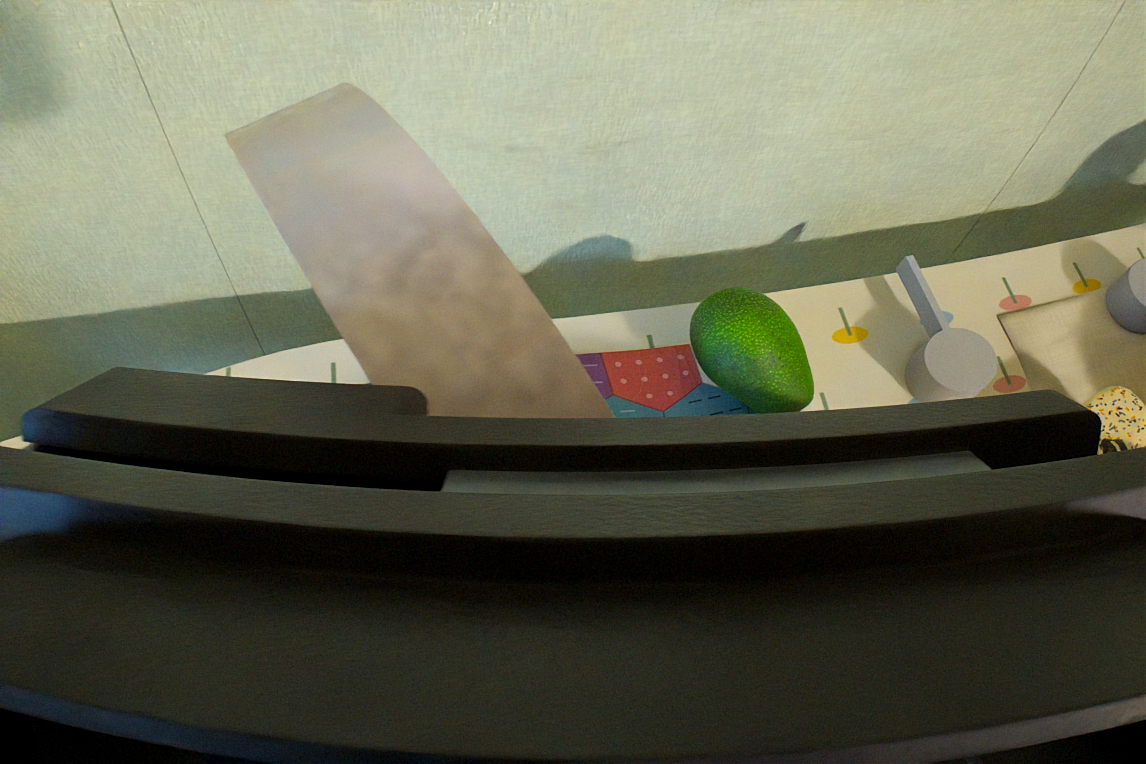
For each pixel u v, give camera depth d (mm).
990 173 563
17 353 686
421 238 97
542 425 70
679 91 475
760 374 439
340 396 80
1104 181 590
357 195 103
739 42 449
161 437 70
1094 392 435
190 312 633
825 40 451
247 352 687
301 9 419
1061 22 451
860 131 513
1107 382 438
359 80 456
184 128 479
